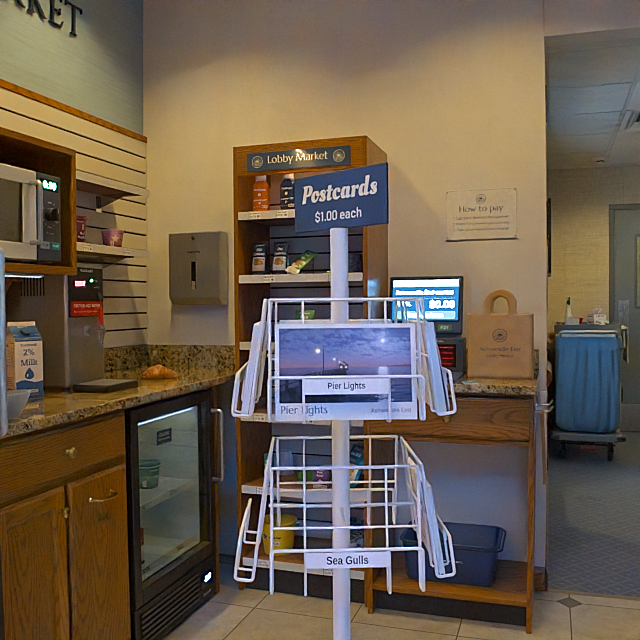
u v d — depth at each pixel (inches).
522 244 110.73
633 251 241.55
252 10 124.38
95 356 96.74
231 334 127.53
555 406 208.69
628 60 134.73
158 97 131.02
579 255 247.75
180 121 129.65
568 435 196.48
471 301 113.57
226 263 126.38
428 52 114.55
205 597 106.67
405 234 116.73
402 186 116.64
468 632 97.10
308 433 122.46
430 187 115.15
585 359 194.86
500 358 104.17
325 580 109.19
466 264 113.65
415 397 28.59
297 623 100.64
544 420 100.75
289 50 122.34
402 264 117.04
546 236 109.60
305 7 121.15
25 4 101.20
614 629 96.71
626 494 165.72
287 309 123.04
